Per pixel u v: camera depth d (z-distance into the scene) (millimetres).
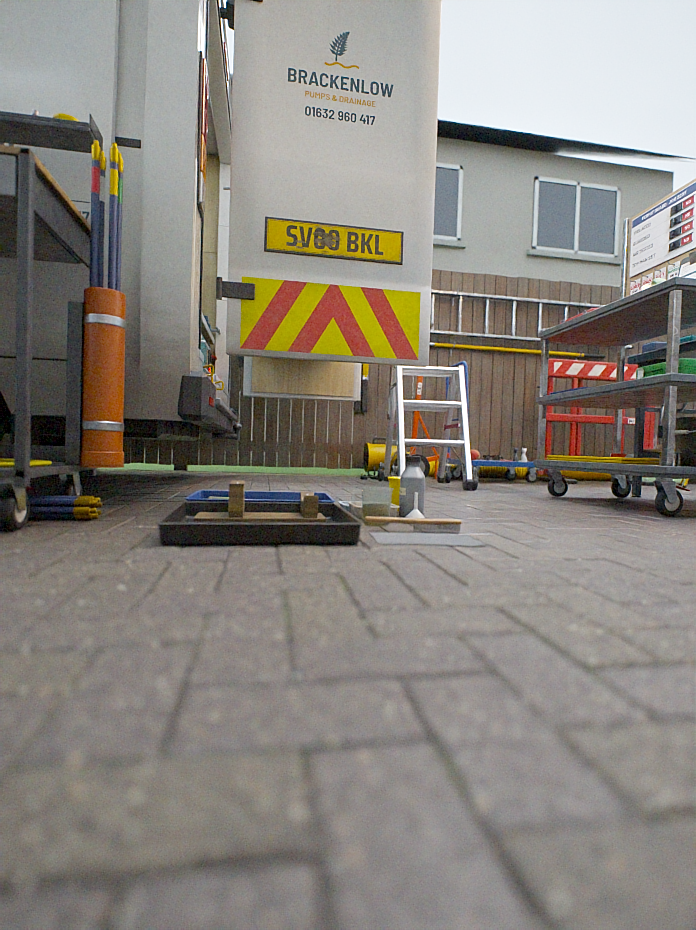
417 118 1965
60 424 1978
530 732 395
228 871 257
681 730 405
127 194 1667
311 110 1900
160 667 490
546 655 549
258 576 841
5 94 1558
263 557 988
